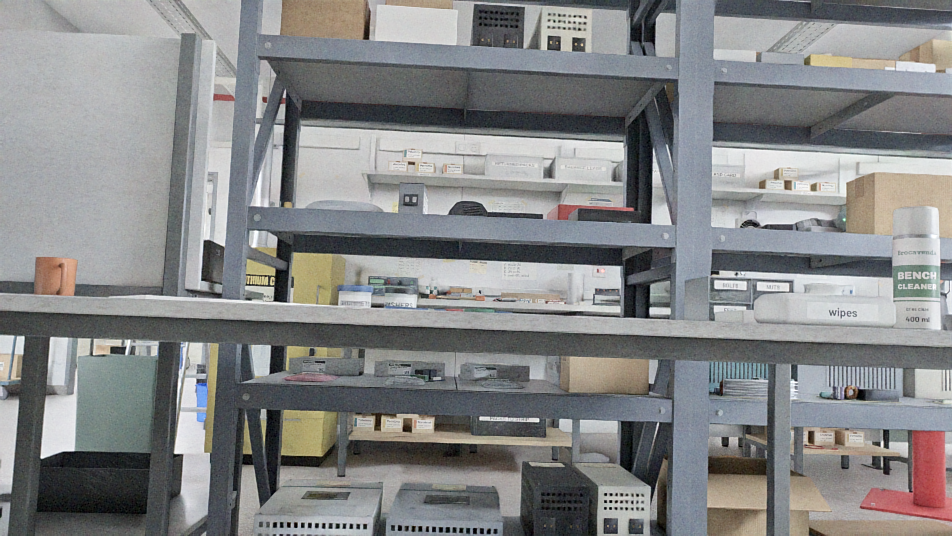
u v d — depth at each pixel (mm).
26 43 1800
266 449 2375
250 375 2019
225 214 6994
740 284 1583
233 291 1840
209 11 5652
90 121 1794
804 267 2500
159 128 1801
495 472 3906
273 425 2403
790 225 1993
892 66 2257
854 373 2202
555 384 2189
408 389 1867
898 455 3882
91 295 1728
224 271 1842
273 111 2158
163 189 1790
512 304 3708
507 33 2106
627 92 2249
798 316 1086
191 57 1778
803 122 2486
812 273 2500
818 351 1000
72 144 1788
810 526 2291
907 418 1906
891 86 1973
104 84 1802
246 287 3872
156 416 1711
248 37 1890
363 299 1598
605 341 987
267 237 4316
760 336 963
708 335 960
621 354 986
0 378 6339
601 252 2469
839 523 2343
